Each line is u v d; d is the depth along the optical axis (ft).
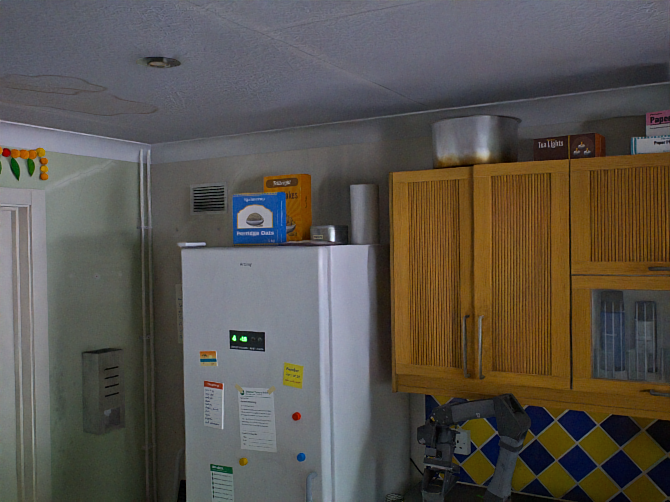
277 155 9.940
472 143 7.289
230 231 10.408
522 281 6.847
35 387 9.237
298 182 8.703
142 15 4.772
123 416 10.186
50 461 9.431
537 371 6.784
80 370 9.947
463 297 7.165
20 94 7.171
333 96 7.526
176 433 11.048
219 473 7.657
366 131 9.120
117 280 10.568
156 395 11.259
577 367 6.593
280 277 7.191
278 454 7.246
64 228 9.728
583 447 7.817
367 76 6.641
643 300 7.445
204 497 7.782
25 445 9.324
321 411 6.968
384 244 8.235
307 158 9.678
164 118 8.665
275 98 7.580
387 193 9.050
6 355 9.256
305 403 7.060
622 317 7.247
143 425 11.013
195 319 7.803
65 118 8.554
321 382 6.964
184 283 7.878
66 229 9.757
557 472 7.969
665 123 6.594
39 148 9.262
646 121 6.717
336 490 7.153
